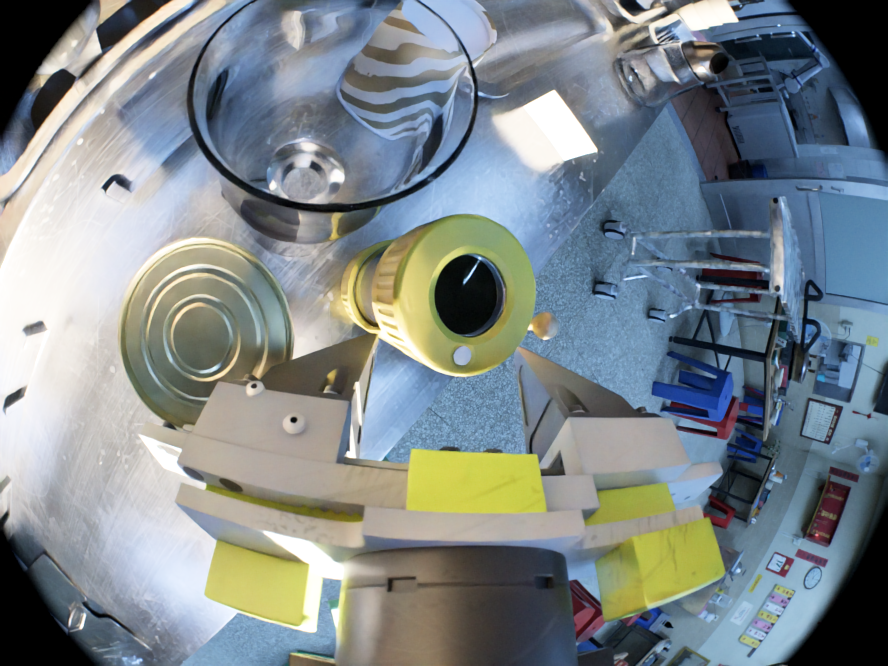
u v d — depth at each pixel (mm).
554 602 53
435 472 68
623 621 2273
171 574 174
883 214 545
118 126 85
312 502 71
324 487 72
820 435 2147
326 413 90
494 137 249
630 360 1719
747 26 527
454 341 126
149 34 62
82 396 141
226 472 69
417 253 115
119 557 150
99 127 72
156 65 75
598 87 295
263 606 62
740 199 1752
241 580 66
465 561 56
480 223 124
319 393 98
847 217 924
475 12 135
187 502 60
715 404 1504
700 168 1989
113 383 154
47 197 64
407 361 243
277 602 64
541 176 273
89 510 139
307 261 206
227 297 113
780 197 622
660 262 1089
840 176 1446
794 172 2097
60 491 124
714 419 1579
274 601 64
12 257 55
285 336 125
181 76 98
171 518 177
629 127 322
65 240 98
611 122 308
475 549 58
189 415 110
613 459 87
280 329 124
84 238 117
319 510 76
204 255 107
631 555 62
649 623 2275
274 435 81
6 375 74
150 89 86
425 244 116
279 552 72
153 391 103
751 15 456
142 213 152
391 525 58
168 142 138
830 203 1022
